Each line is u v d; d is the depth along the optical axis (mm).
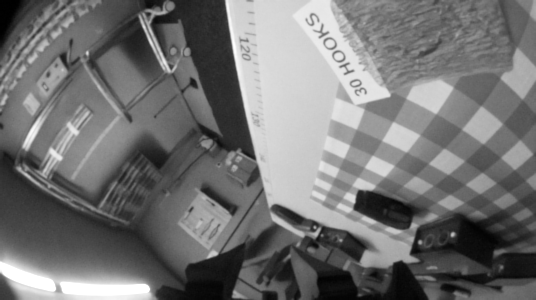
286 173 321
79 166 1295
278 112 201
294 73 148
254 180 2967
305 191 341
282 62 144
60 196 901
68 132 878
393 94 112
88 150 1388
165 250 2395
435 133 113
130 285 1190
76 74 892
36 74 438
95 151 1493
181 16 1224
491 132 77
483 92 67
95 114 1347
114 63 1313
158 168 2630
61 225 837
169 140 2685
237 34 139
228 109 2124
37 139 656
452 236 146
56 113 842
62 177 1071
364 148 171
